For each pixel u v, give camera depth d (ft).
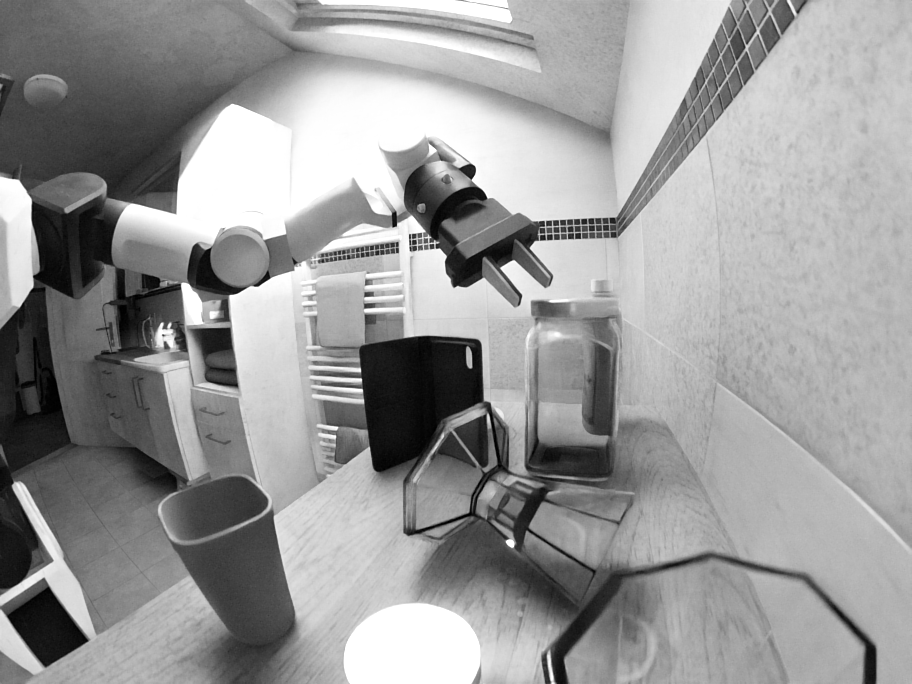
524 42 2.537
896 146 0.171
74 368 6.058
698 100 0.825
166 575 3.095
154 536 3.810
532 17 1.833
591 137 3.206
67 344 5.925
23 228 0.549
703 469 0.989
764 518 0.542
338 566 0.746
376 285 3.933
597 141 3.193
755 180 0.607
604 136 3.158
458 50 2.816
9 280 0.502
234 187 3.603
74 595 0.559
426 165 1.309
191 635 0.432
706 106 0.783
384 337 4.318
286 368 4.637
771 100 0.446
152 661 0.326
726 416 0.847
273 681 0.386
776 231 0.554
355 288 3.938
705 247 1.010
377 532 0.899
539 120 3.351
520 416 1.806
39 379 8.401
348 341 4.078
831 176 0.334
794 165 0.436
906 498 0.169
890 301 0.241
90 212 0.883
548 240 3.516
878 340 0.270
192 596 0.543
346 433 4.344
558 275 3.533
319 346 4.346
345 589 0.667
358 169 4.149
